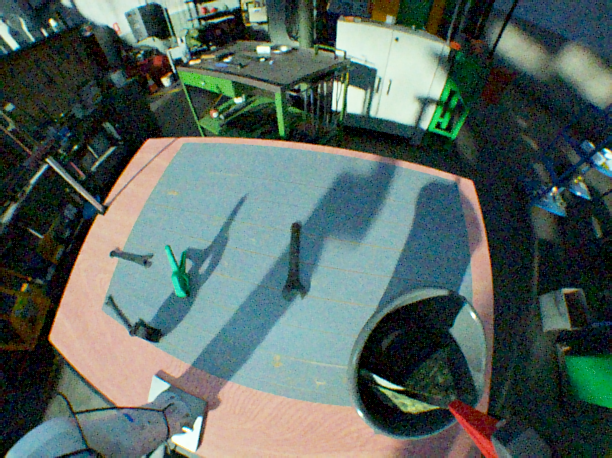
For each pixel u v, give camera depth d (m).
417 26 1.409
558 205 1.474
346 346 0.556
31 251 1.505
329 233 0.739
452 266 0.655
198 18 2.514
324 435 0.412
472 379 0.298
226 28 2.400
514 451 0.055
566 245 1.352
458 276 0.634
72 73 1.150
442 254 0.681
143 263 0.682
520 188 1.794
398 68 1.392
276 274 0.673
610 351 0.596
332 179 0.854
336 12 2.275
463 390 0.297
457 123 1.668
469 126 2.371
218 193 0.838
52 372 0.866
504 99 3.310
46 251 1.245
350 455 0.368
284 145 0.963
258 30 2.816
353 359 0.339
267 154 0.935
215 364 0.528
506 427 0.072
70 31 0.924
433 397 0.241
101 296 0.611
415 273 0.654
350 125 2.075
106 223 0.790
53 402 0.737
